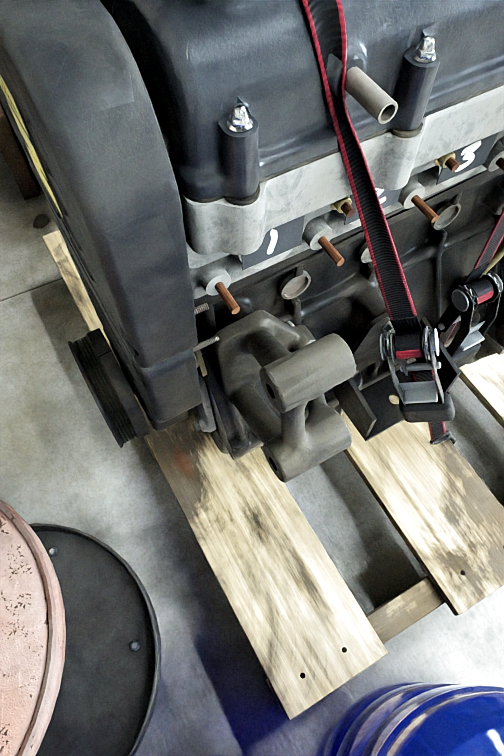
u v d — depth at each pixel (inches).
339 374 14.73
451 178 19.32
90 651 29.08
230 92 11.20
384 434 33.79
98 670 28.64
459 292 24.14
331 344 14.75
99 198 10.79
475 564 30.11
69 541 31.76
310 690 27.20
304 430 17.96
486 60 14.22
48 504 36.60
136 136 10.54
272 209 14.02
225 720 30.75
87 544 31.68
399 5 11.96
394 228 22.83
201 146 11.81
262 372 14.70
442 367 25.82
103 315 21.05
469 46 13.54
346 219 17.93
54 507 36.50
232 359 21.00
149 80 11.91
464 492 32.05
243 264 17.00
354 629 28.53
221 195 12.74
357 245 22.59
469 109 14.94
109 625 29.66
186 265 13.61
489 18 13.17
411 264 24.95
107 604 30.16
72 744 27.08
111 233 11.39
